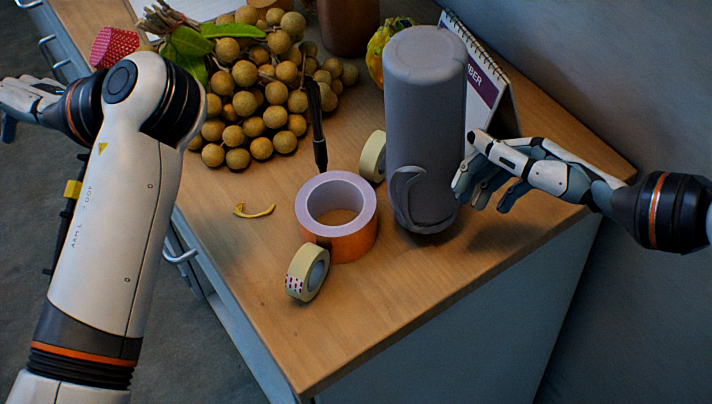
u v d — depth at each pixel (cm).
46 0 105.6
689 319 83.9
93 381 48.1
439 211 68.6
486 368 99.6
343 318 69.4
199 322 171.3
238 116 81.4
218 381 161.9
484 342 91.0
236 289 72.1
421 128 59.4
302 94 81.7
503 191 77.6
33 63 232.2
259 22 83.7
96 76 55.8
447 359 86.9
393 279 71.8
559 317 104.1
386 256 73.5
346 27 87.5
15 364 167.2
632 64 71.8
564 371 120.4
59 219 192.6
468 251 73.3
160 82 52.3
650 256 84.6
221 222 77.2
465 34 73.7
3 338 171.5
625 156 79.7
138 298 50.9
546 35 81.3
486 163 62.3
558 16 77.9
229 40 76.7
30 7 121.0
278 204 78.3
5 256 186.2
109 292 49.3
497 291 81.1
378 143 75.5
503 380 109.6
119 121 52.0
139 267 50.9
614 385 107.6
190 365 164.7
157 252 52.7
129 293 50.2
